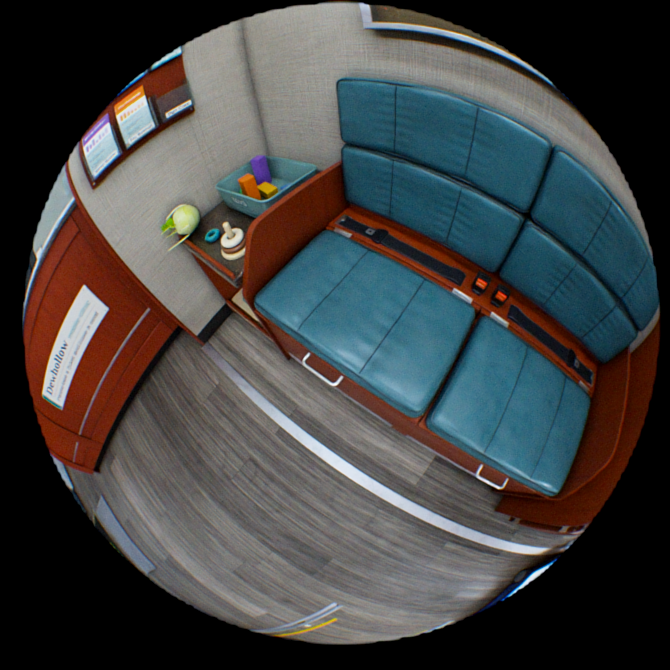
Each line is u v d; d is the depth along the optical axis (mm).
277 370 1049
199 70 325
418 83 337
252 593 522
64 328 465
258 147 771
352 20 199
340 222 770
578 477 299
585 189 232
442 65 257
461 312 589
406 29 173
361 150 561
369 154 555
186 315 943
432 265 674
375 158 554
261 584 565
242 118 620
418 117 388
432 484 788
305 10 153
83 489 593
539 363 505
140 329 875
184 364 1082
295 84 484
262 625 339
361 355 561
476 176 426
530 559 432
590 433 360
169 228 627
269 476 843
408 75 328
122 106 192
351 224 768
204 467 852
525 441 424
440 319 582
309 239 746
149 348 957
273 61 409
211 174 688
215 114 526
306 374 1034
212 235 704
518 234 467
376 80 353
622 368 315
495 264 571
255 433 928
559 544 381
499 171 373
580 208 274
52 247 293
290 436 919
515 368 511
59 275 381
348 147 574
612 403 311
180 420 952
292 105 568
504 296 556
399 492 788
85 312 561
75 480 597
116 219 465
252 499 793
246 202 652
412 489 788
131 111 246
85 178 267
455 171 454
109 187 378
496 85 226
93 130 147
